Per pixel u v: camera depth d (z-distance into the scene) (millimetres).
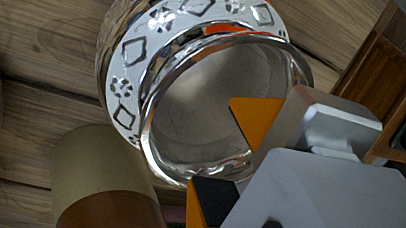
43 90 241
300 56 155
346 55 331
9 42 210
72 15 218
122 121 180
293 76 172
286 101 94
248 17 169
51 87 241
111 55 162
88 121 269
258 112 113
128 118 178
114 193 215
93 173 226
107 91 171
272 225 70
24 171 272
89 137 256
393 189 86
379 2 308
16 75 225
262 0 173
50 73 235
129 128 183
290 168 74
